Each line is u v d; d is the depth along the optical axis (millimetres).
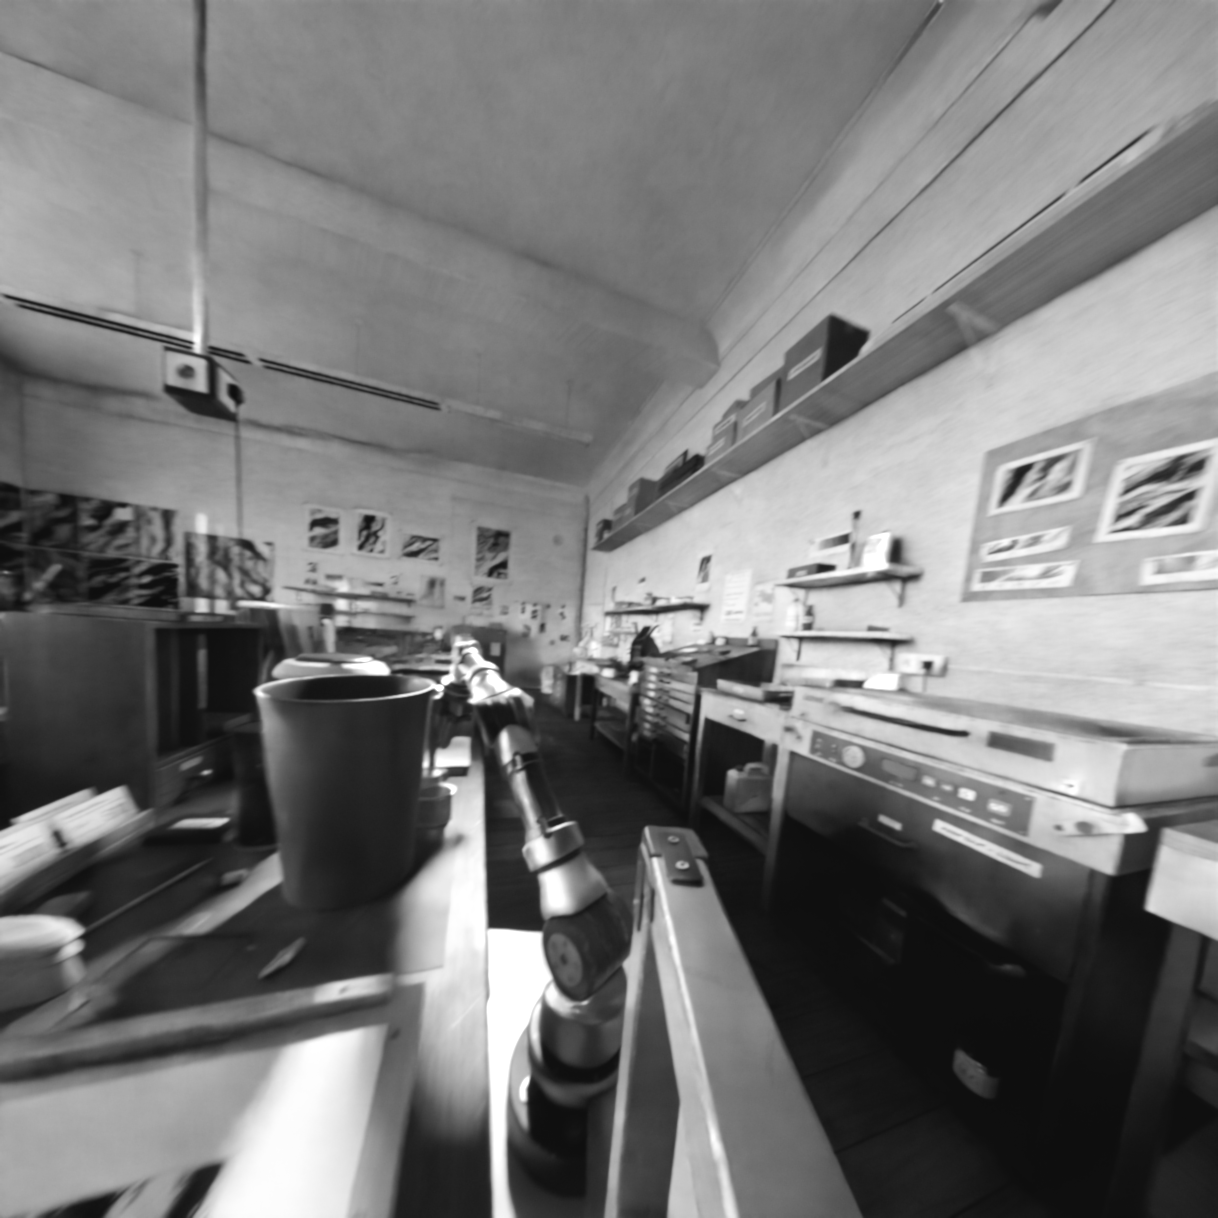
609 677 3755
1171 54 1131
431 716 1367
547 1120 408
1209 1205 705
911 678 1716
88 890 505
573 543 7271
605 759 3557
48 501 5084
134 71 1958
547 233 2581
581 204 2391
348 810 480
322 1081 293
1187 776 804
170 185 2209
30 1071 285
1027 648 1359
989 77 1557
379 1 1671
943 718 988
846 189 2119
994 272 1269
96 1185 234
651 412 4413
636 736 3458
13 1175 234
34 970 359
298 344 3851
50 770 638
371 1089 292
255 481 5722
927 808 1029
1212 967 617
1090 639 1220
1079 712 1234
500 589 6960
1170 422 1090
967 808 929
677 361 3251
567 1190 383
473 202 2430
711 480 3032
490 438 5428
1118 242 1152
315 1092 287
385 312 3359
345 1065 304
